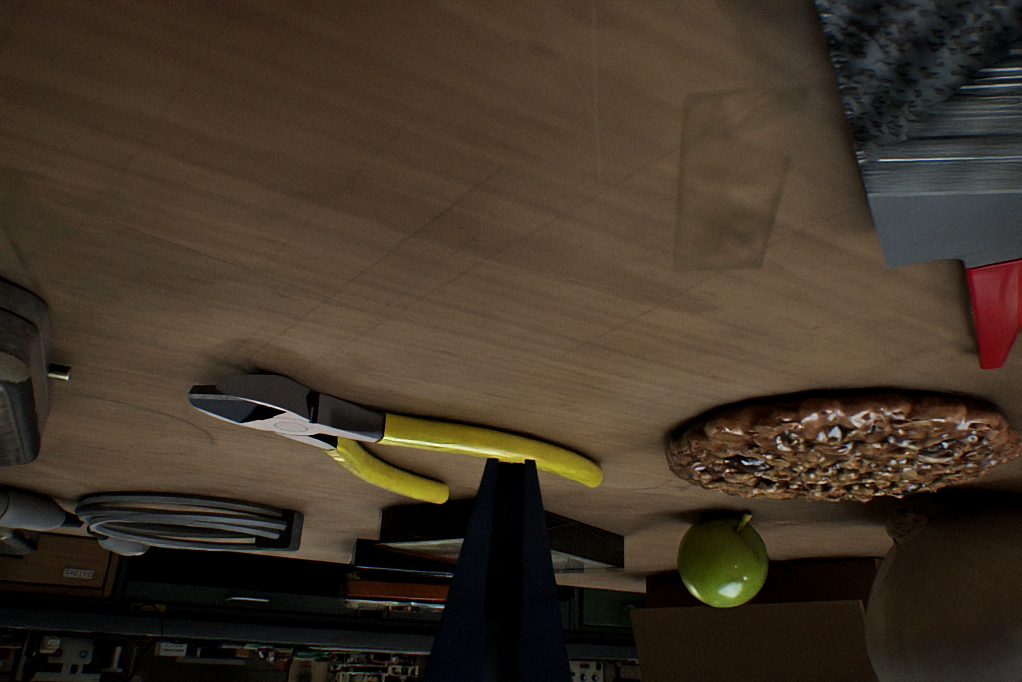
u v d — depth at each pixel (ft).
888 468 0.623
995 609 0.755
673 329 0.473
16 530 1.167
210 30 0.258
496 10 0.246
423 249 0.393
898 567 0.866
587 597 7.219
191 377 0.598
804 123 0.290
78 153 0.327
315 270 0.420
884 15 0.210
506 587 0.280
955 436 0.567
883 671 0.854
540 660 0.237
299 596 5.968
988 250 0.331
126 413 0.701
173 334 0.516
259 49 0.266
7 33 0.263
